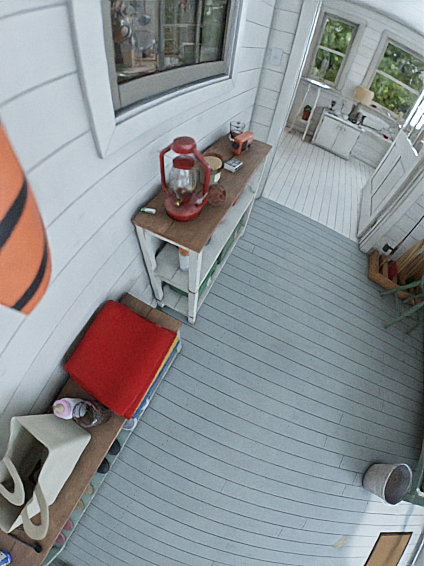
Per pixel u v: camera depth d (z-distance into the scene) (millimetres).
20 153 279
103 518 733
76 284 613
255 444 1035
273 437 1057
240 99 1040
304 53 870
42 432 428
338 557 605
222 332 1348
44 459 544
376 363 1295
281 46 870
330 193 2189
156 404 1110
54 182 386
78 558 548
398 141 1536
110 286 808
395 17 891
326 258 1710
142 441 1000
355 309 1499
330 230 1883
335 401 1166
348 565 552
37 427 433
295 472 950
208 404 1135
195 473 937
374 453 979
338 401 1165
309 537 718
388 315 1496
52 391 666
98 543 636
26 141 277
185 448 1004
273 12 697
